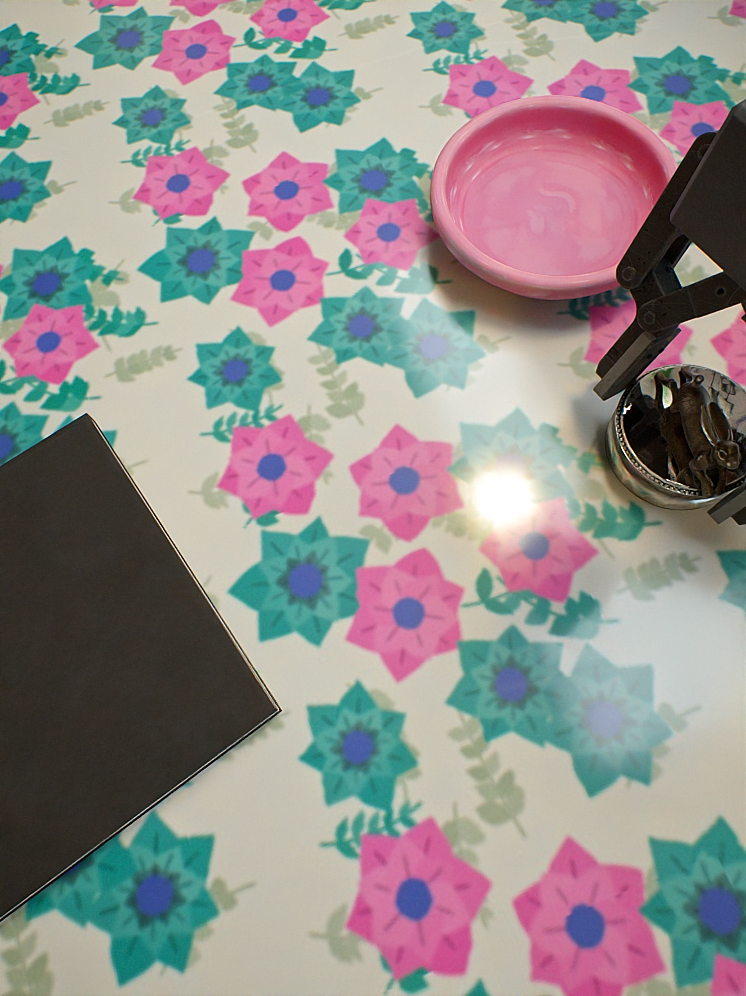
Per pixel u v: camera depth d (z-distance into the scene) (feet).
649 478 0.924
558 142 1.187
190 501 1.020
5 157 1.293
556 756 0.869
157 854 0.851
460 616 0.939
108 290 1.169
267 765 0.882
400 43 1.352
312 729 0.895
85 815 0.840
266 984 0.796
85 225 1.223
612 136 1.147
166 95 1.332
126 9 1.429
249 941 0.812
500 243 1.129
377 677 0.915
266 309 1.138
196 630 0.916
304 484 1.021
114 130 1.305
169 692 0.889
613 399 1.046
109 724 0.878
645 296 0.857
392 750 0.881
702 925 0.795
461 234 1.053
